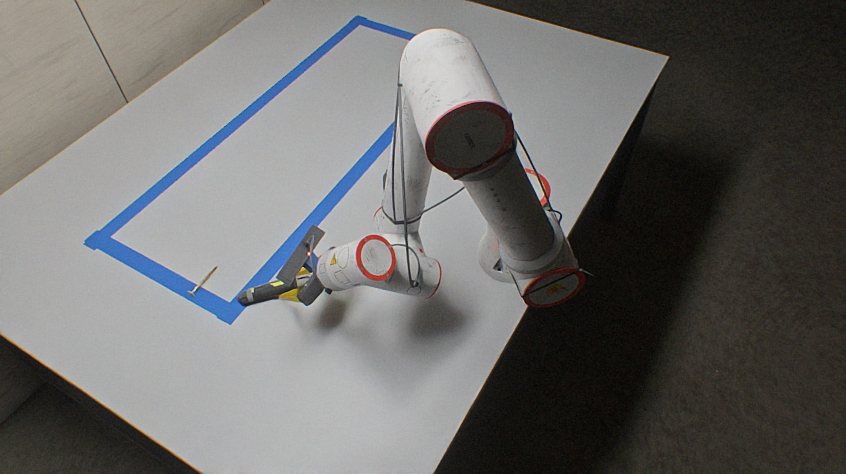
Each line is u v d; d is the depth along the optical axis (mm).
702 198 2354
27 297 1283
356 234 1369
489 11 1950
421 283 1075
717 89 2780
